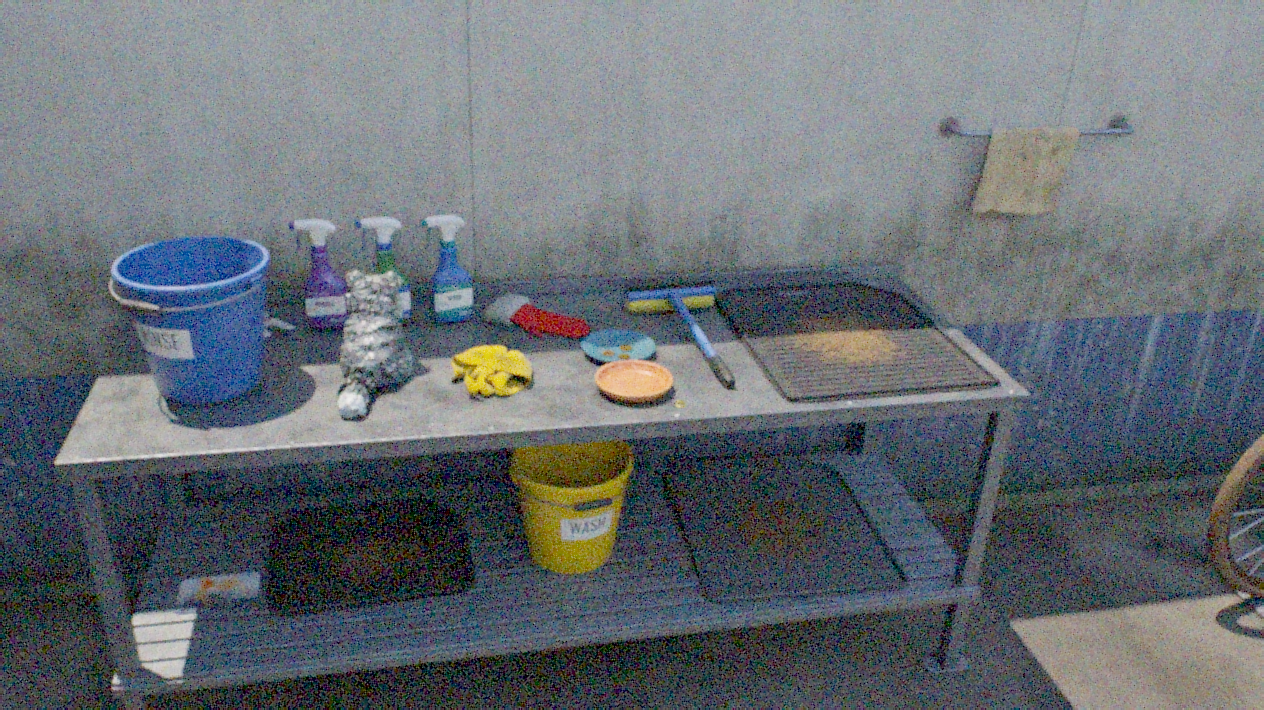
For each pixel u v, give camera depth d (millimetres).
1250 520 3261
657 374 2247
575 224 2596
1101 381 3159
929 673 2606
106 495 2661
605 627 2325
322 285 2360
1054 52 2655
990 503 2398
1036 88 2689
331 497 2728
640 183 2584
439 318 2454
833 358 2360
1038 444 3218
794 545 2607
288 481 2749
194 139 2326
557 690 2505
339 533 2580
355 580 2427
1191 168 2891
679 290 2558
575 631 2309
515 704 2460
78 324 2455
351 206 2463
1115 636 2755
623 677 2552
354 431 2016
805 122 2601
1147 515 3263
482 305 2565
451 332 2423
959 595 2493
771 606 2410
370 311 2163
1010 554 3056
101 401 2080
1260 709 2540
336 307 2386
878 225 2770
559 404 2141
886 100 2619
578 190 2559
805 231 2734
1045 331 3034
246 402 2099
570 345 2386
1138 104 2769
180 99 2284
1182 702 2549
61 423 2553
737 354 2378
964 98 2660
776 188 2664
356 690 2480
